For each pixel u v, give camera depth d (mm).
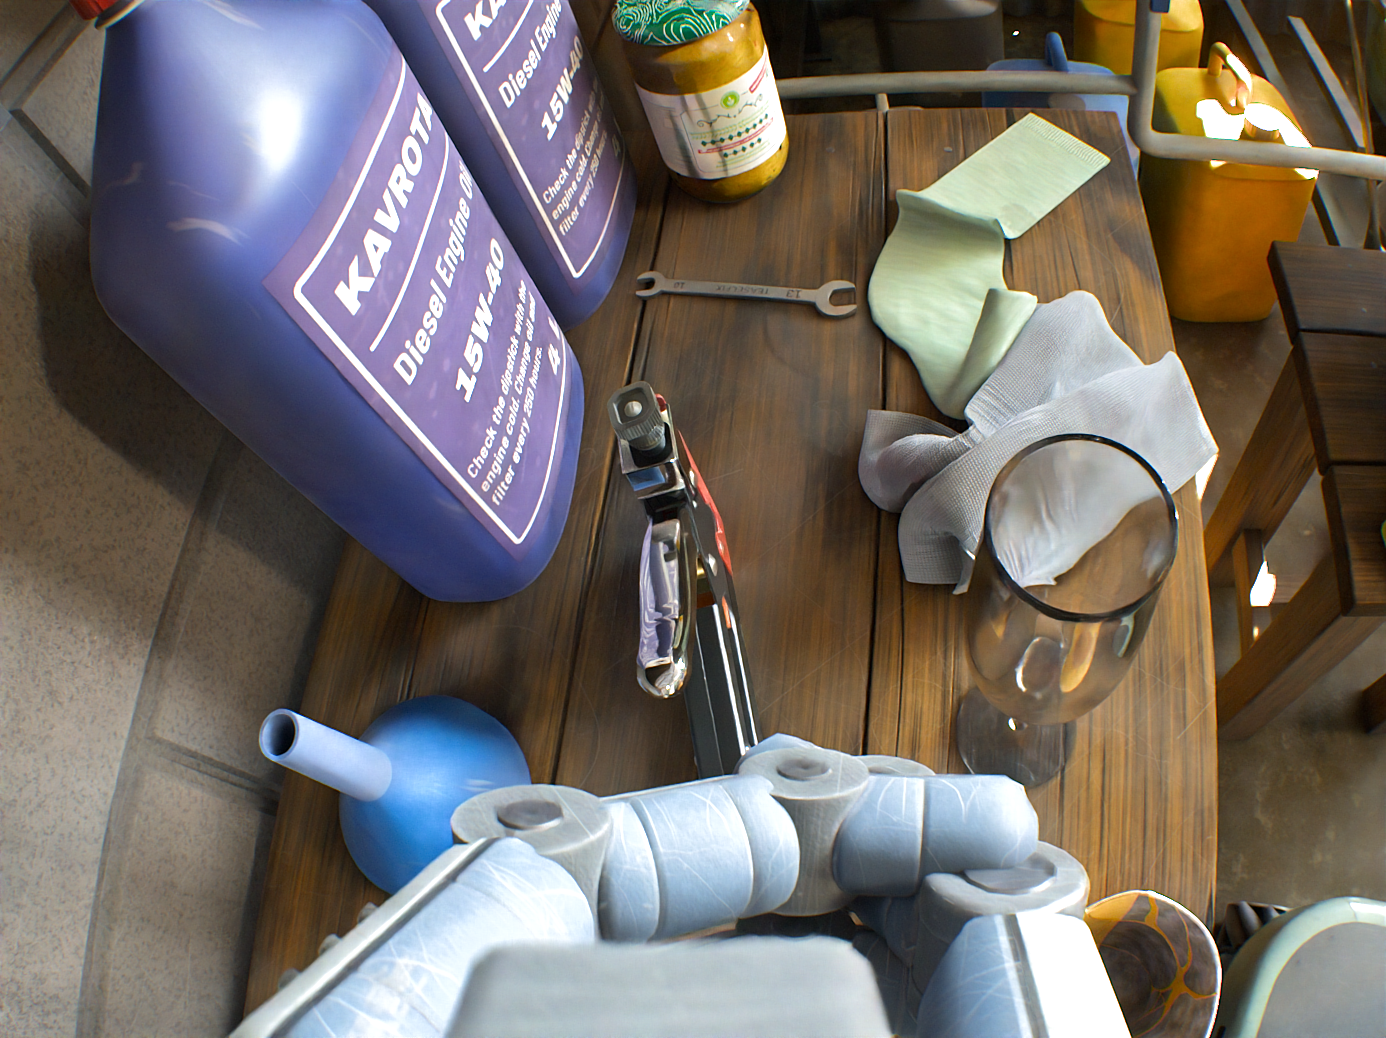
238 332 289
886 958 106
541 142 469
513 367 443
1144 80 732
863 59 1900
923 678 426
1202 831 357
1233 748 1096
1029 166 549
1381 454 614
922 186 564
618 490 516
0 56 281
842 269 548
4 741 316
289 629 529
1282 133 1065
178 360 300
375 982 62
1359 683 1071
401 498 396
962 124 583
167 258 261
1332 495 623
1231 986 802
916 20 1391
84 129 343
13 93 299
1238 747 1094
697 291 562
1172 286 1356
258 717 498
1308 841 1003
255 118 264
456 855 85
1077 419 413
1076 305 459
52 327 343
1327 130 1514
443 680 489
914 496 427
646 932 93
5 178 301
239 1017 448
